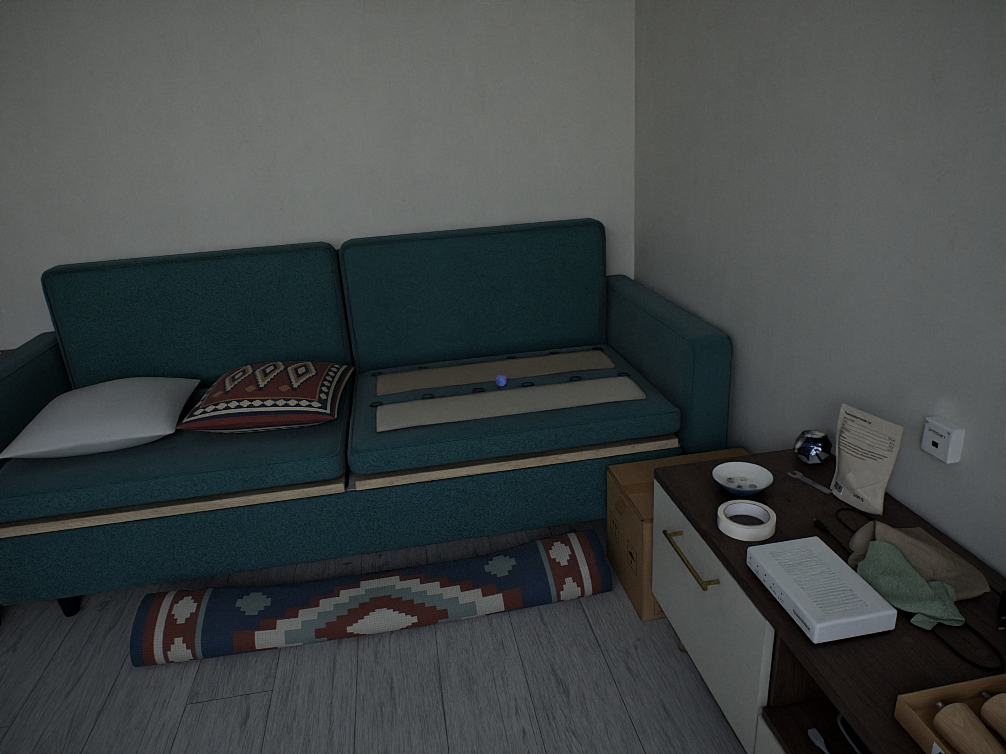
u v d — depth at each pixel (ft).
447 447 5.871
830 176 4.736
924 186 3.913
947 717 2.624
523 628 5.612
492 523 6.269
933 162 3.828
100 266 7.035
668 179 7.463
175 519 5.753
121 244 7.778
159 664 5.480
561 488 6.261
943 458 3.890
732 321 6.396
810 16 4.741
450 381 6.977
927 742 2.619
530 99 7.968
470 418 6.122
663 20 7.109
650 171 7.942
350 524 6.031
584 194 8.448
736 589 3.796
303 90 7.549
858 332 4.637
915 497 4.277
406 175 8.031
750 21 5.495
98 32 7.052
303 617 5.572
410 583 5.835
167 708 5.044
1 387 6.209
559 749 4.507
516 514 6.278
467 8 7.538
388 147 7.894
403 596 5.716
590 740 4.557
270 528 5.918
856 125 4.415
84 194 7.542
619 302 7.749
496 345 7.934
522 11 7.638
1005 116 3.349
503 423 6.041
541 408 6.203
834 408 5.000
